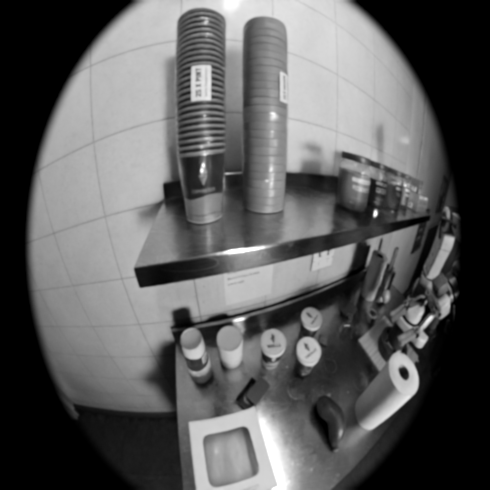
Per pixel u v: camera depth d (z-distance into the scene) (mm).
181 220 323
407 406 779
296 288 776
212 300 658
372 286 767
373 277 753
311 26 345
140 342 641
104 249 448
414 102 567
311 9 314
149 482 578
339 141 552
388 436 678
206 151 250
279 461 322
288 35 353
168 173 442
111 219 426
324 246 286
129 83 299
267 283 706
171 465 720
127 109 328
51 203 309
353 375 501
